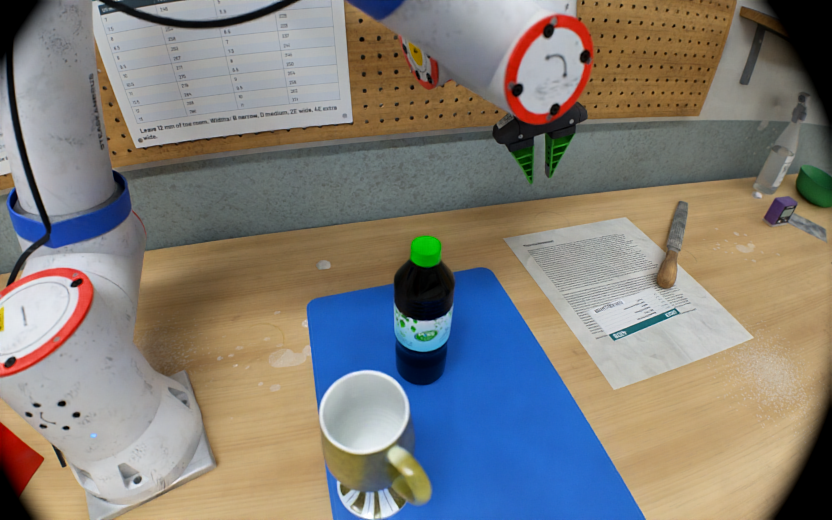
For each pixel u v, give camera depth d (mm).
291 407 462
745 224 747
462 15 232
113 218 358
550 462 406
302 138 621
